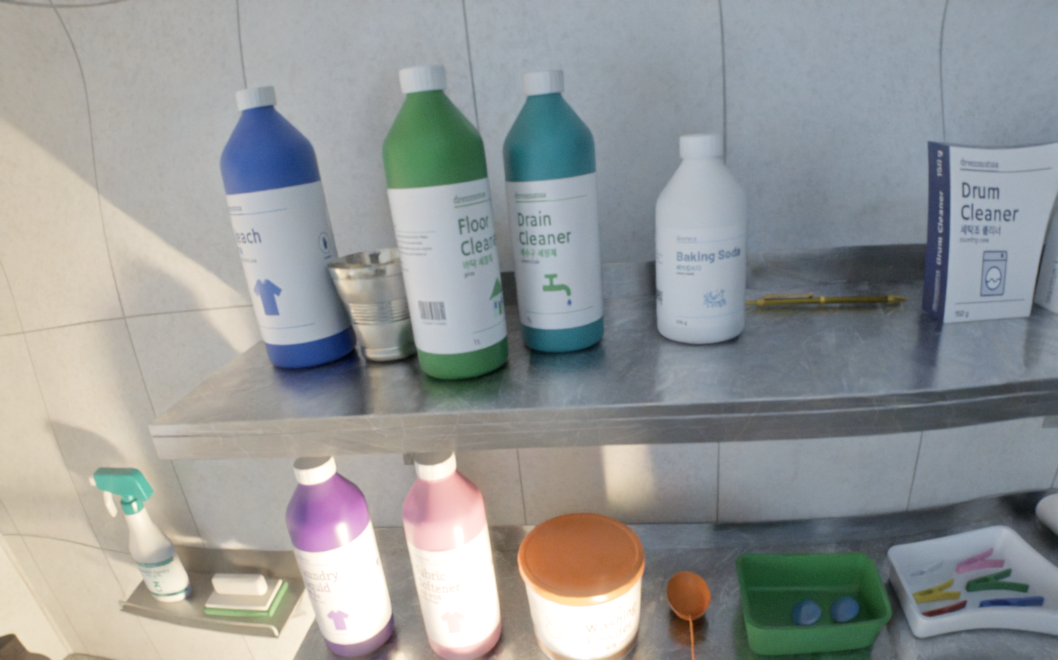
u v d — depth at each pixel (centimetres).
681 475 75.9
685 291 50.4
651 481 76.7
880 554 73.1
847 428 41.9
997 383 39.3
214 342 75.7
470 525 60.6
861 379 42.8
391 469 80.2
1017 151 44.3
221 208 68.9
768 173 61.4
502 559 81.0
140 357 77.9
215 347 76.0
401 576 80.0
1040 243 47.2
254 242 51.9
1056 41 52.7
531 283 51.6
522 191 48.7
